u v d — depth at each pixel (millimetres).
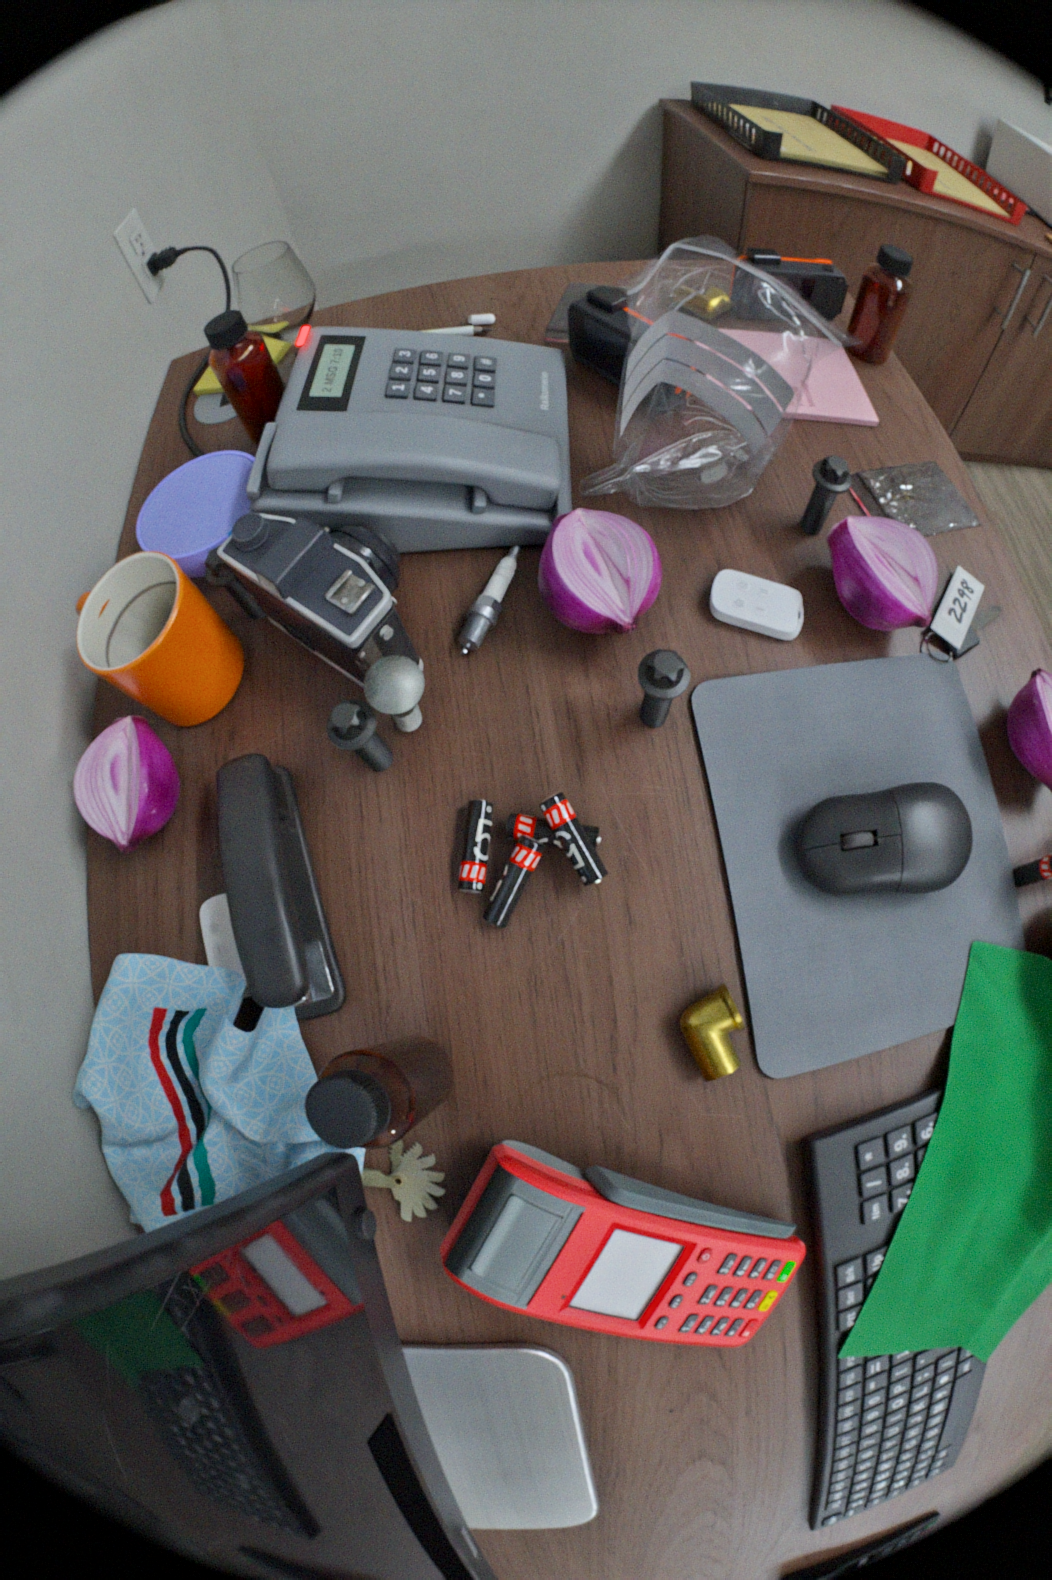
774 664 407
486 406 437
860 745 385
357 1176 237
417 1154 338
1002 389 1026
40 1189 266
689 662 411
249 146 703
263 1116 315
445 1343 301
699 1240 277
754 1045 345
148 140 392
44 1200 265
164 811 370
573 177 973
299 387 413
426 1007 364
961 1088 309
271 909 326
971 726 383
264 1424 109
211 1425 90
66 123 225
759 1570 168
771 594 408
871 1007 342
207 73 448
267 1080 331
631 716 404
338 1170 224
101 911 390
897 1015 339
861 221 692
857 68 568
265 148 767
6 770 341
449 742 406
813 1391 267
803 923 359
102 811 359
